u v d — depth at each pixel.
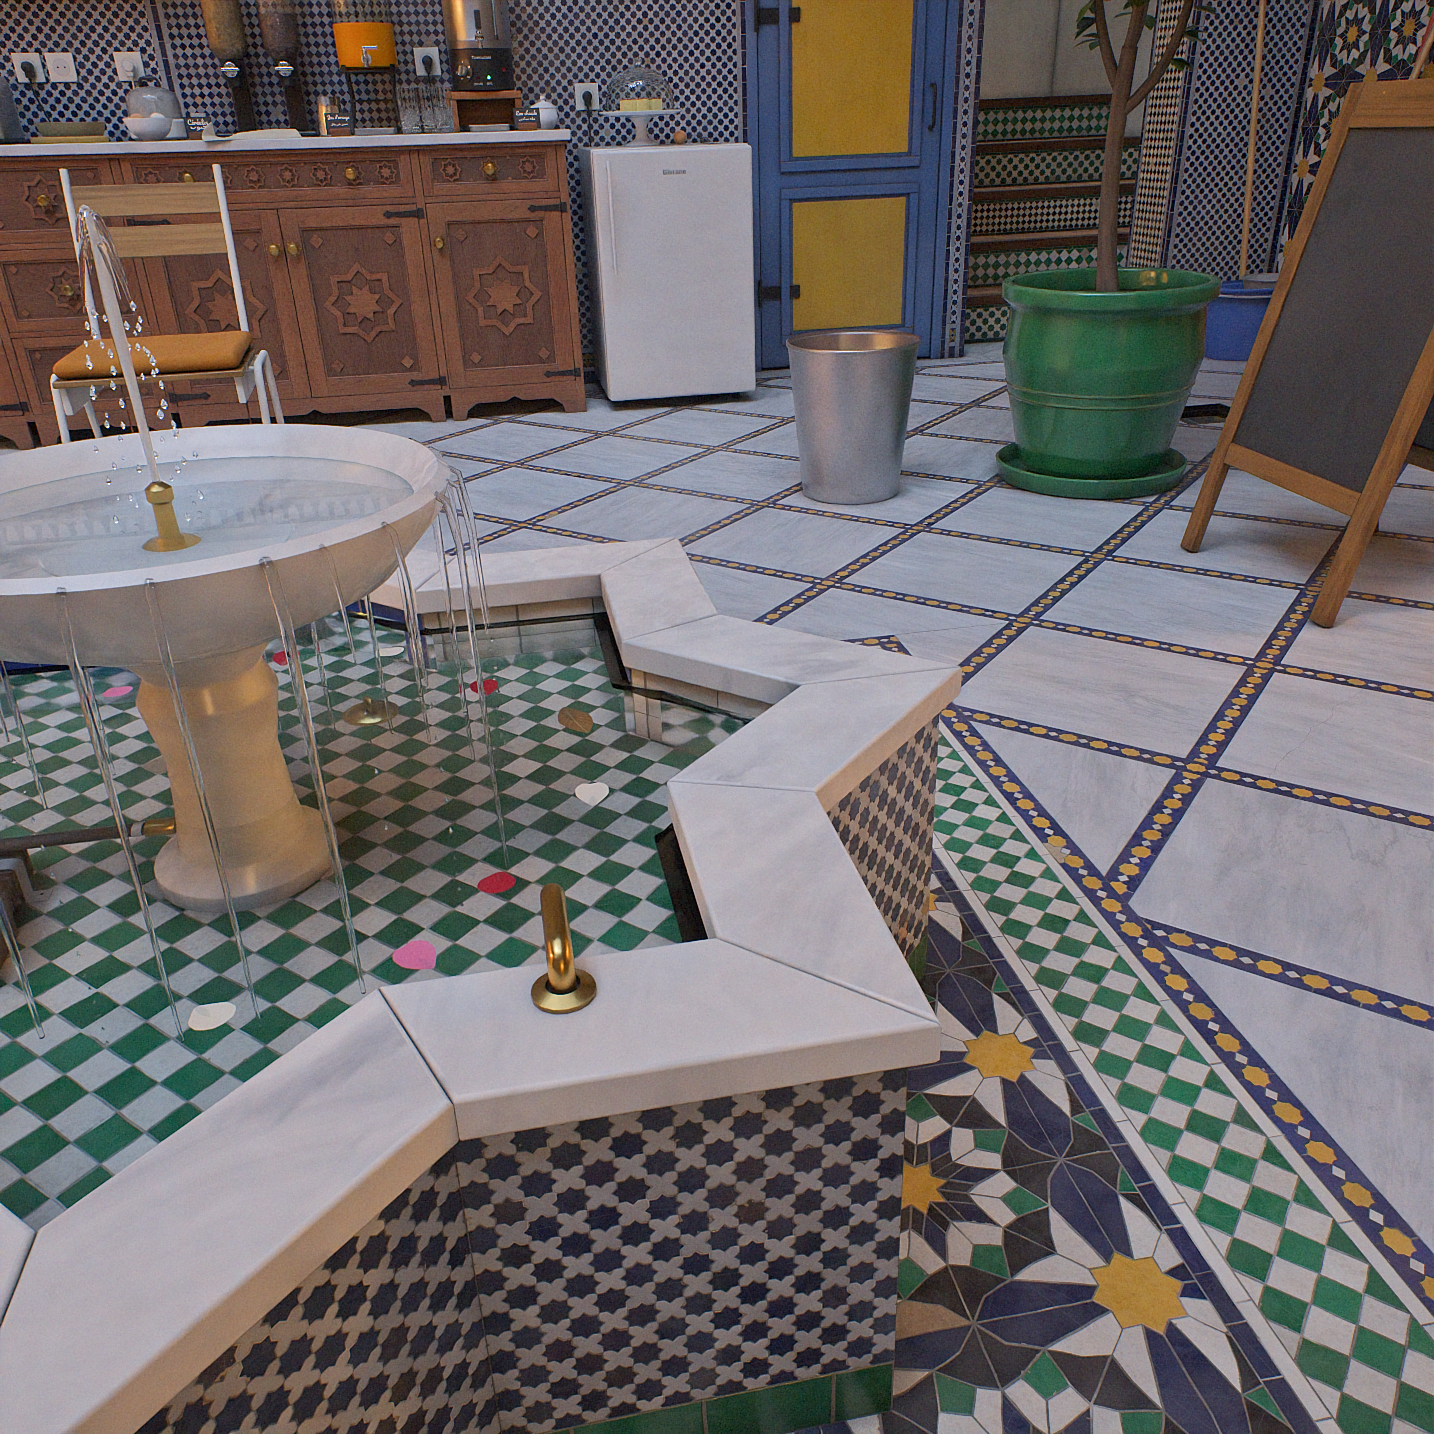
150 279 3.896
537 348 4.216
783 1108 0.798
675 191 4.025
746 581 2.690
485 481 3.524
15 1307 0.607
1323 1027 1.340
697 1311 0.868
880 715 1.167
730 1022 0.776
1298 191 4.921
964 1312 1.036
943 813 1.770
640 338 4.208
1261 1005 1.375
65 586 0.826
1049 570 2.688
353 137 3.811
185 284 3.927
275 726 1.142
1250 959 1.449
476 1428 0.855
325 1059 0.759
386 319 4.084
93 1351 0.584
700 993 0.803
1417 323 2.194
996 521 3.021
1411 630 2.319
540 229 4.053
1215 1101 1.245
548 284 4.132
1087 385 3.034
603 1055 0.753
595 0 4.246
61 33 4.008
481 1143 0.762
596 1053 0.755
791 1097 0.795
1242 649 2.266
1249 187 4.824
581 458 3.732
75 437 4.199
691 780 1.065
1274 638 2.307
